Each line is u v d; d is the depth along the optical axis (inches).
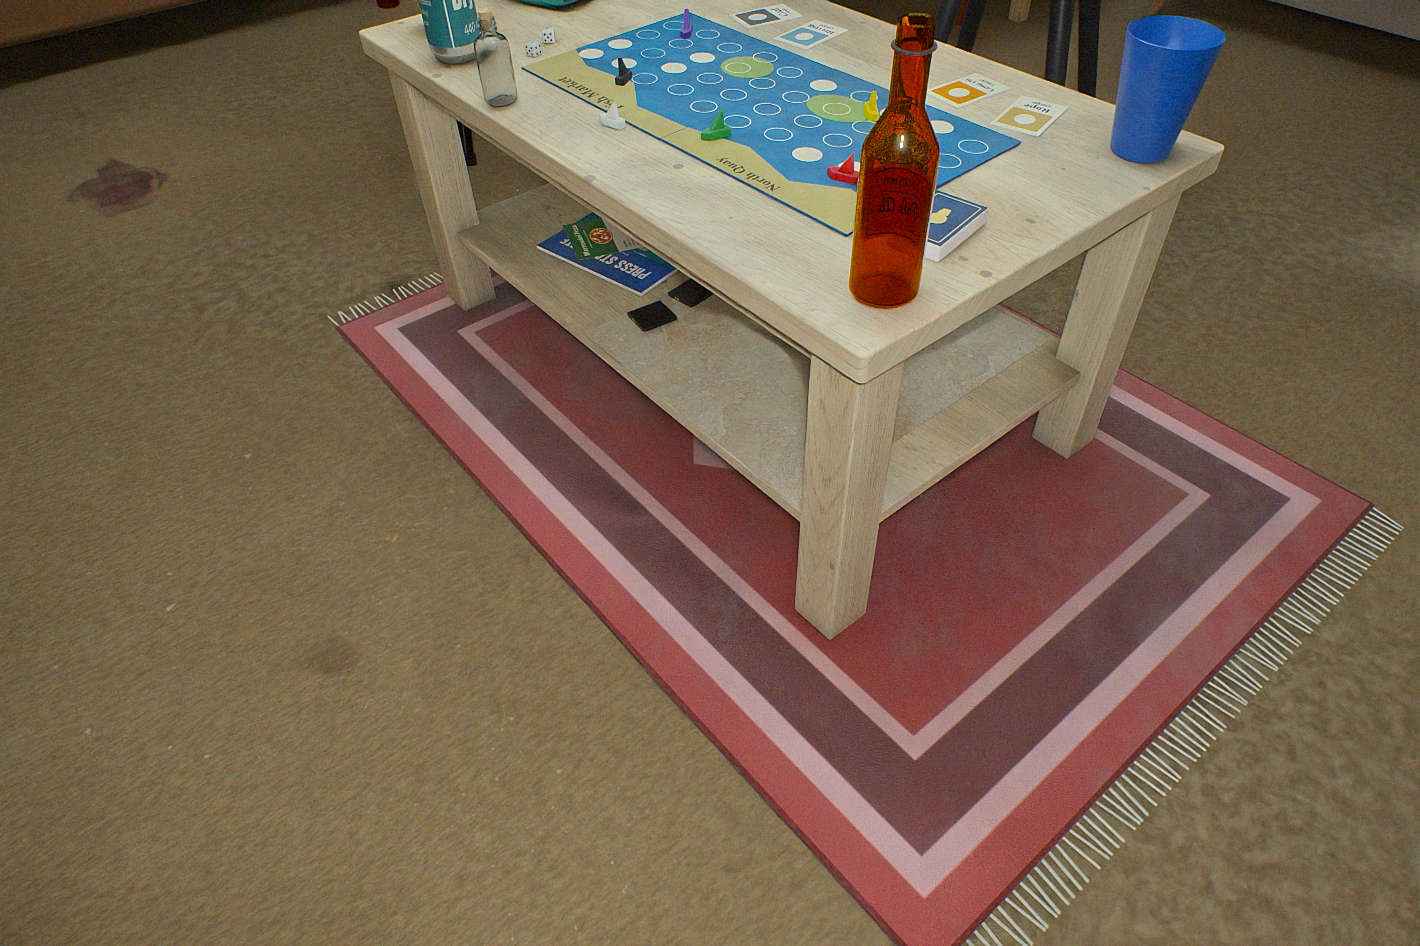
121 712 39.96
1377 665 40.53
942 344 47.89
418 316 59.93
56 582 45.12
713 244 33.85
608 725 39.12
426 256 65.46
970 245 33.50
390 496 48.85
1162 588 43.41
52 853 35.65
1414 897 33.63
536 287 52.29
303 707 39.98
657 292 51.73
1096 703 39.19
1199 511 46.79
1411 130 76.56
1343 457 49.67
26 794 37.38
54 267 65.29
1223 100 81.24
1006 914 33.32
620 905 33.92
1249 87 83.05
